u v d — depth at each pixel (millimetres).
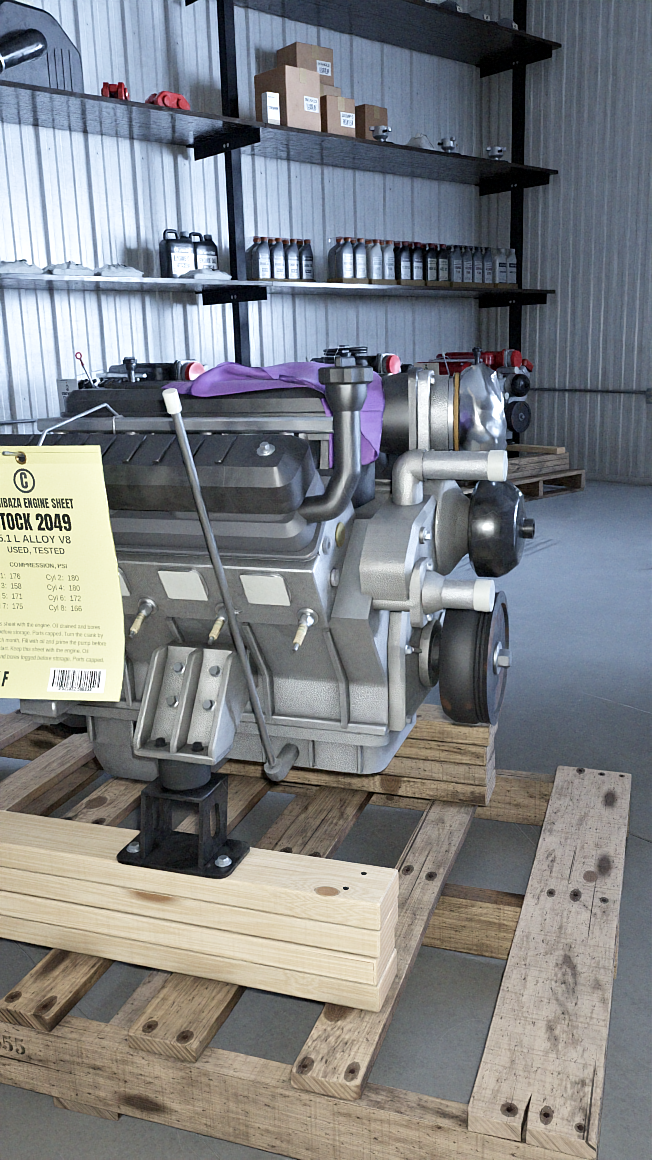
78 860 1280
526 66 6529
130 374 4127
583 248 6442
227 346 5652
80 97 4218
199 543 1168
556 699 2587
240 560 1171
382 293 6037
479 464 1229
